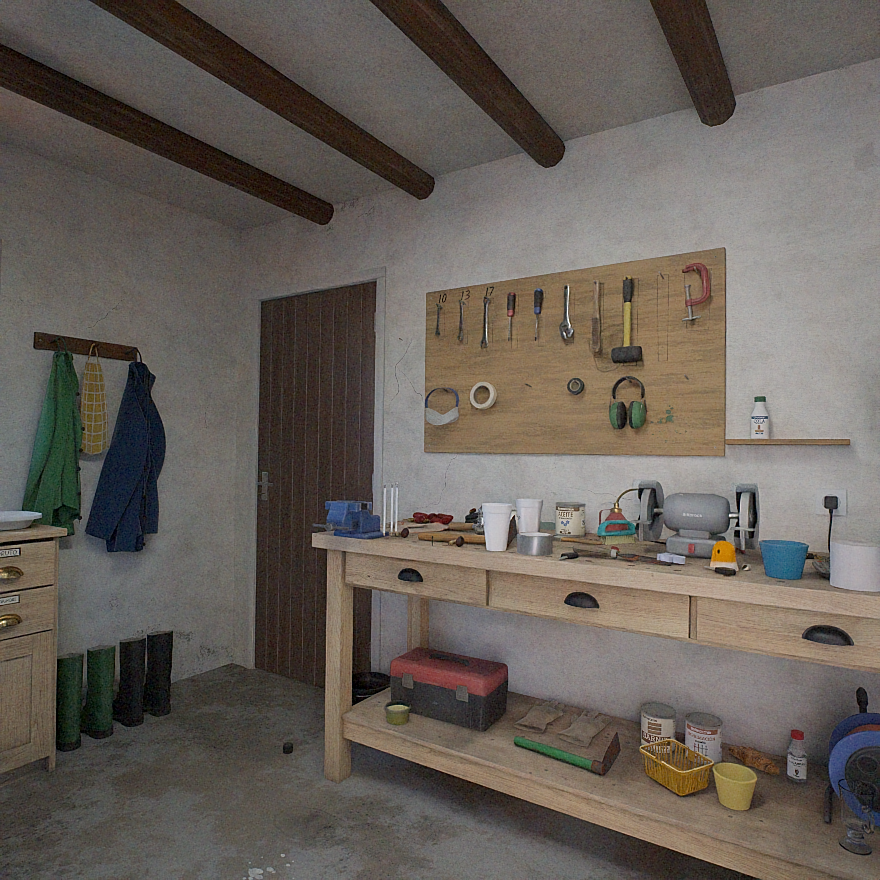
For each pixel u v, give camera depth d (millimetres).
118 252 2917
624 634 2286
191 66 1999
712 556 1640
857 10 1695
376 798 2127
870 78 1909
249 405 3419
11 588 2134
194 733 2592
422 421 2801
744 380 2087
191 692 3031
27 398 2585
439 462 2746
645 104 2187
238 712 2809
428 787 2202
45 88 1996
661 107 2204
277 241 3350
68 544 2725
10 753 2127
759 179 2075
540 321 2480
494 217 2626
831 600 1380
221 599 3409
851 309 1925
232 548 3473
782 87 2042
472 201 2687
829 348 1955
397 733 2096
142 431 2802
